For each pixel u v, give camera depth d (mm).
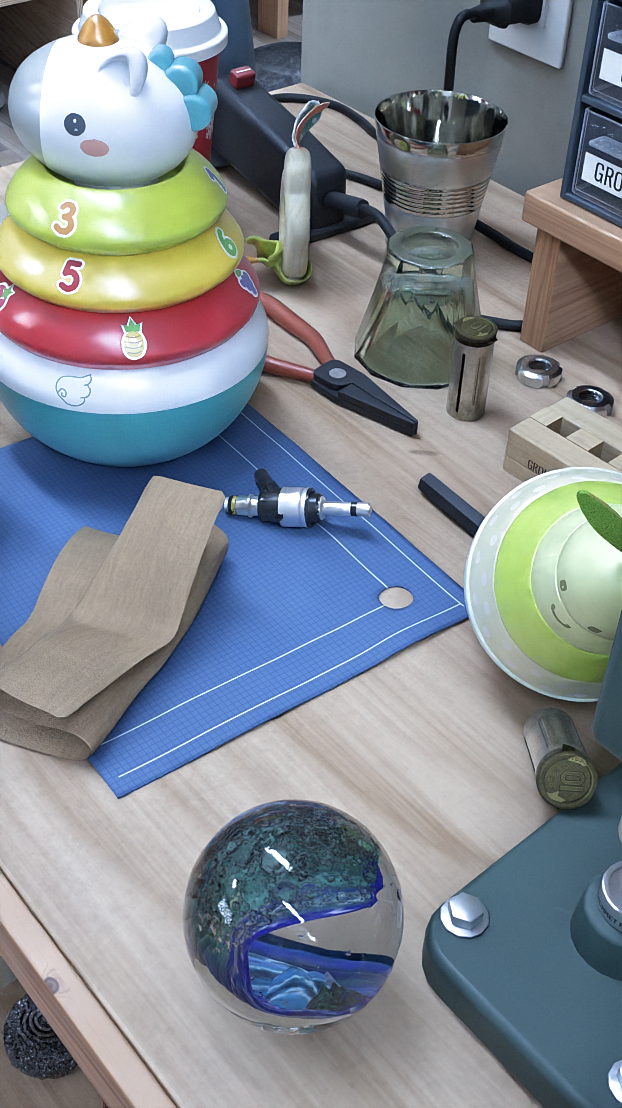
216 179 637
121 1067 449
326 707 576
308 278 858
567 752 502
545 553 499
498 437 732
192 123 603
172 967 478
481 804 539
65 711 532
